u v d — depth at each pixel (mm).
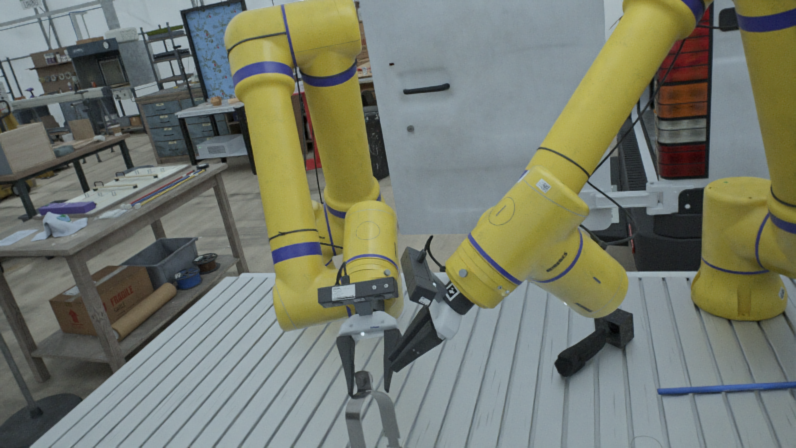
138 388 1398
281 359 1422
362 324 906
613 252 3180
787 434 943
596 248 797
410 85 2210
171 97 7132
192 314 1725
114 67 10752
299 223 1094
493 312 1454
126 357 2993
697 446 953
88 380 2842
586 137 909
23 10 11627
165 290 3093
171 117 7246
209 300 1796
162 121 7315
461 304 780
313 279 1075
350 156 1404
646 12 918
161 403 1324
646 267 2169
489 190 2263
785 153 967
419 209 2394
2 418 2650
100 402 1378
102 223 2647
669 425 1007
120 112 11878
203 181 3280
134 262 3414
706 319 1275
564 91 2028
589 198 2123
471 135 2192
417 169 2324
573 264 763
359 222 1011
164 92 7295
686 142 1914
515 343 1315
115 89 10234
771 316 1235
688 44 1786
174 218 5190
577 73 1989
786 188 1011
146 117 7371
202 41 6423
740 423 983
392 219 1039
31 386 2876
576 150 909
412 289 731
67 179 7736
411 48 2134
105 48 9932
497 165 2207
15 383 2929
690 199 1980
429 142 2260
